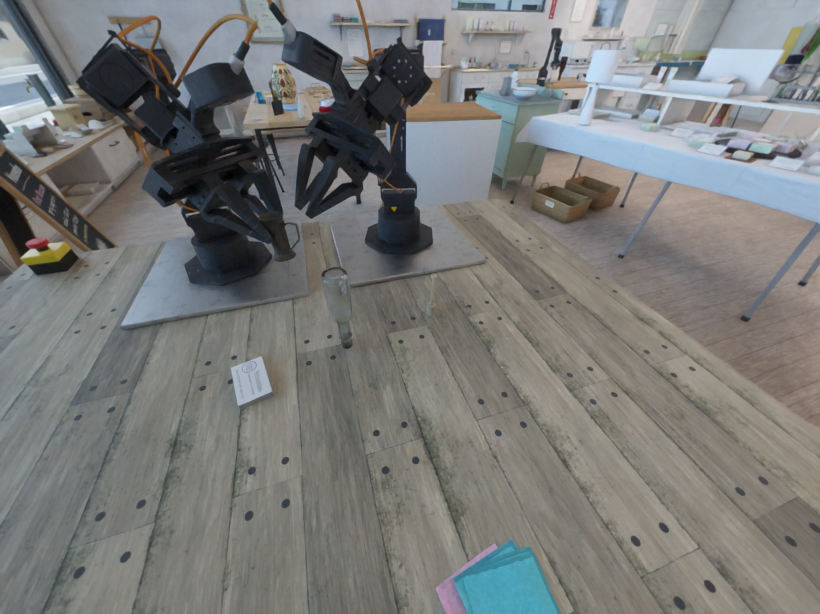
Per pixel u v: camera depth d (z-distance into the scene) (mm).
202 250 741
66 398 535
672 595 348
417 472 445
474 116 2133
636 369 584
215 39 3915
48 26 3448
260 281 770
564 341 638
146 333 652
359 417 509
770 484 435
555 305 723
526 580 351
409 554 375
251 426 497
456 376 571
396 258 851
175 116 316
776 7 5223
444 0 4388
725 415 514
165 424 499
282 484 433
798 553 377
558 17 4974
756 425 501
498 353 613
